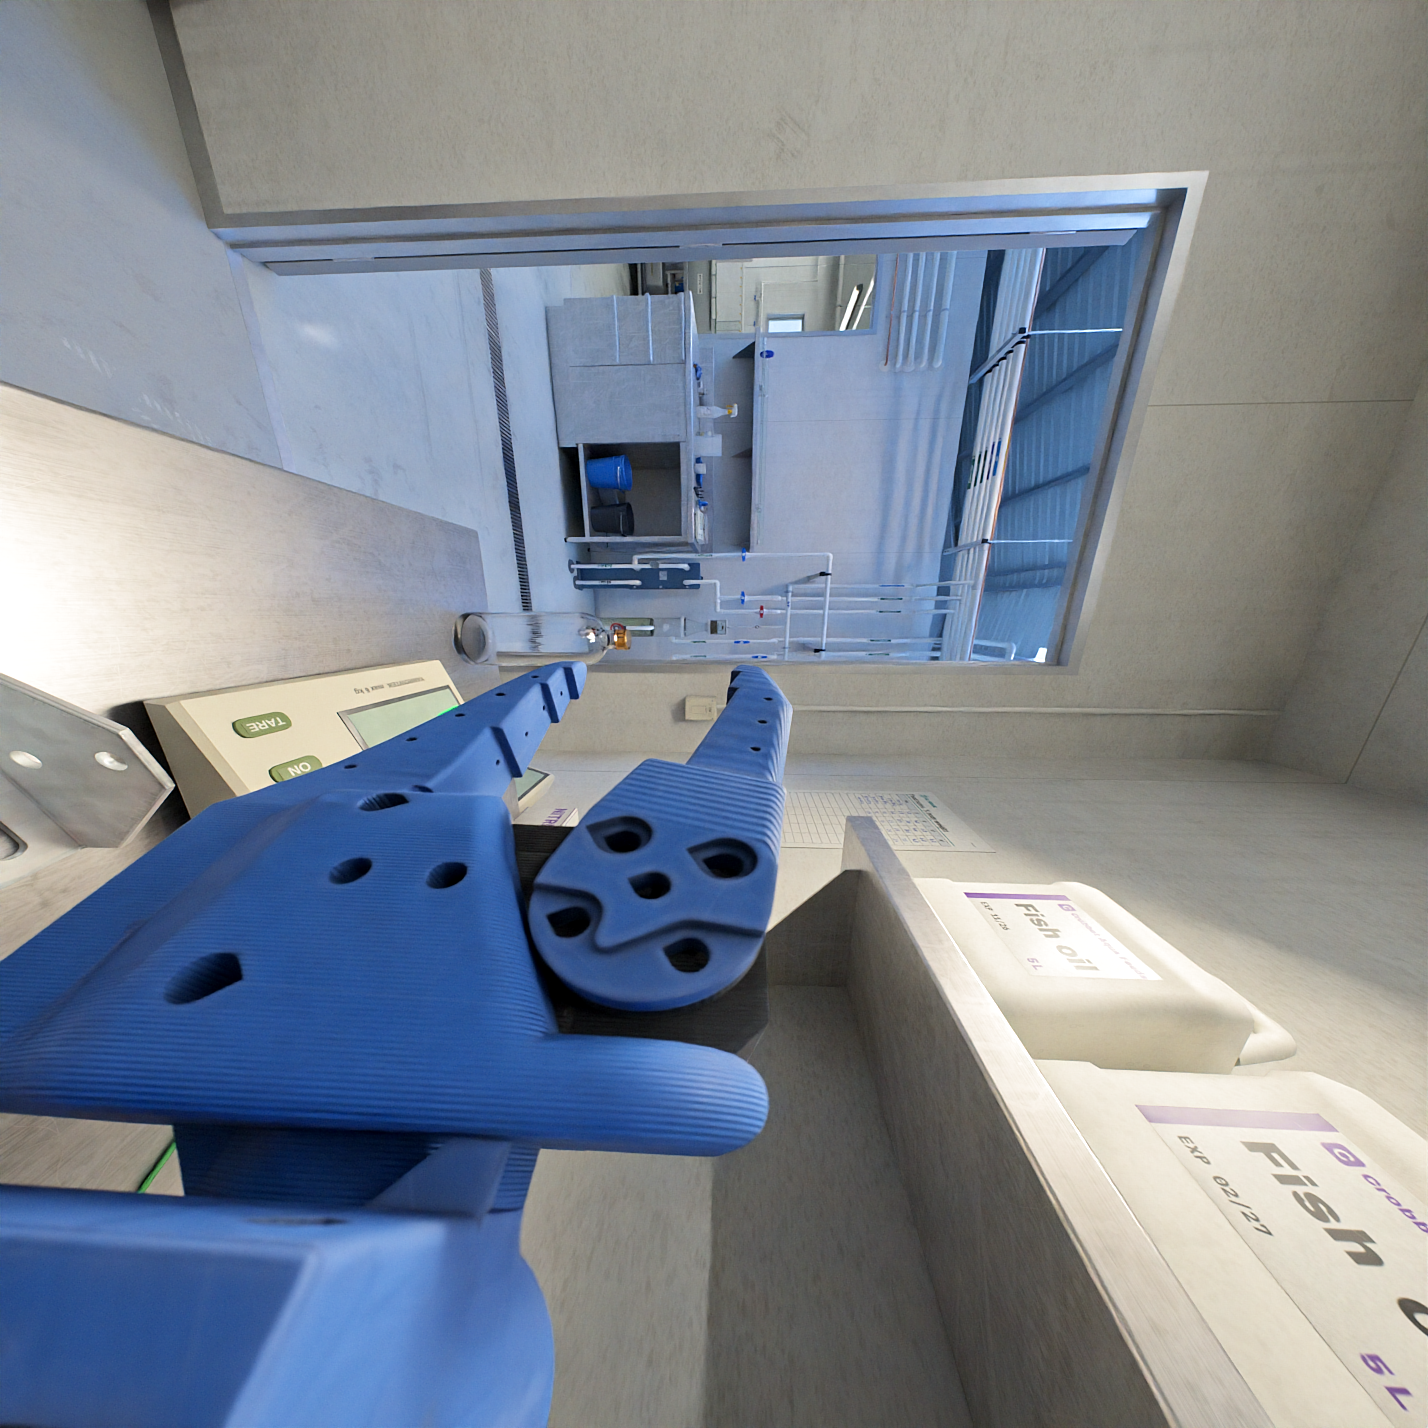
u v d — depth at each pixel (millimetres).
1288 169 990
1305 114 962
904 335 3432
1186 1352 155
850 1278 313
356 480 1557
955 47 956
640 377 3067
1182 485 1187
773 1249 327
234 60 1016
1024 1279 213
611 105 1010
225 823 55
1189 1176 243
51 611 218
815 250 1185
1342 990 551
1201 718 1378
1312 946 624
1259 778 1255
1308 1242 218
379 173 1066
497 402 2451
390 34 991
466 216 1080
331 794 51
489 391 2370
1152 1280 172
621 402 3118
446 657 516
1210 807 1068
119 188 954
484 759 81
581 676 115
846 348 3475
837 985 553
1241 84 953
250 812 56
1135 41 940
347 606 384
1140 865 823
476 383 2252
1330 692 1251
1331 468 1160
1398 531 1128
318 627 358
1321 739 1269
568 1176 369
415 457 1838
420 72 1008
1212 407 1131
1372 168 983
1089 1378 174
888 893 411
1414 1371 181
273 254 1191
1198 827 969
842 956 539
